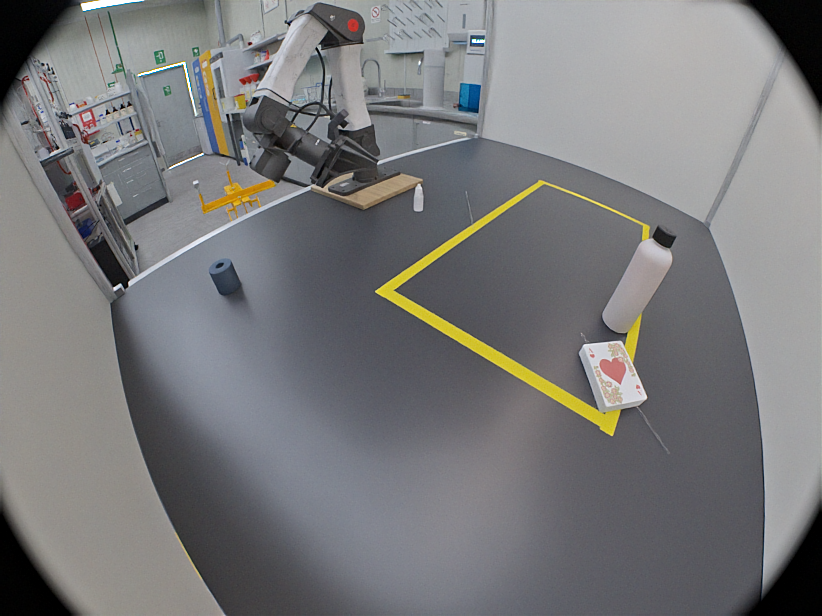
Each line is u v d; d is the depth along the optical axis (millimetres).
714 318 388
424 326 379
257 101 422
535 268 473
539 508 217
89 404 182
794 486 132
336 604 159
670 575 144
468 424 284
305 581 170
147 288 436
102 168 2047
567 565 175
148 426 253
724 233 574
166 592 109
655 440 249
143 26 2534
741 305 398
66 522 79
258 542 190
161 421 261
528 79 904
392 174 721
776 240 315
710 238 647
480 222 581
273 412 287
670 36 481
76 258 311
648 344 351
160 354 331
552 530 200
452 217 593
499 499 227
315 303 408
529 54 833
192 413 275
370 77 2267
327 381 318
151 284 445
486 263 479
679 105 596
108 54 2382
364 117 566
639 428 263
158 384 296
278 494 225
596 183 851
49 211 249
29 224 181
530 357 343
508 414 290
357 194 649
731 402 264
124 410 251
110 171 2143
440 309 401
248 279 448
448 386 316
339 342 359
